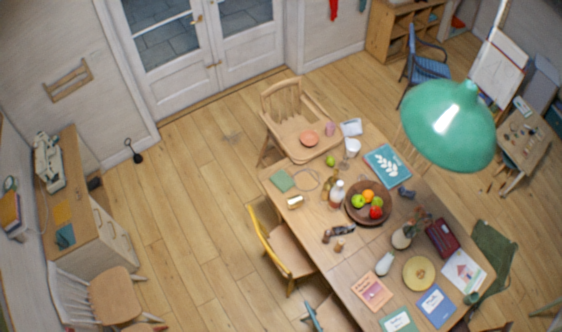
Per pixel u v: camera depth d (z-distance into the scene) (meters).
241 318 2.232
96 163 2.838
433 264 1.673
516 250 2.324
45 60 1.856
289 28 3.256
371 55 3.840
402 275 1.657
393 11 3.114
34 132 2.188
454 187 2.775
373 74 3.639
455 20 4.244
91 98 2.379
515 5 3.183
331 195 1.775
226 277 2.421
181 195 2.840
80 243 1.788
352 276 1.678
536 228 2.420
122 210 2.759
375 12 3.364
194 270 2.454
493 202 2.648
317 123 2.243
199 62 3.103
